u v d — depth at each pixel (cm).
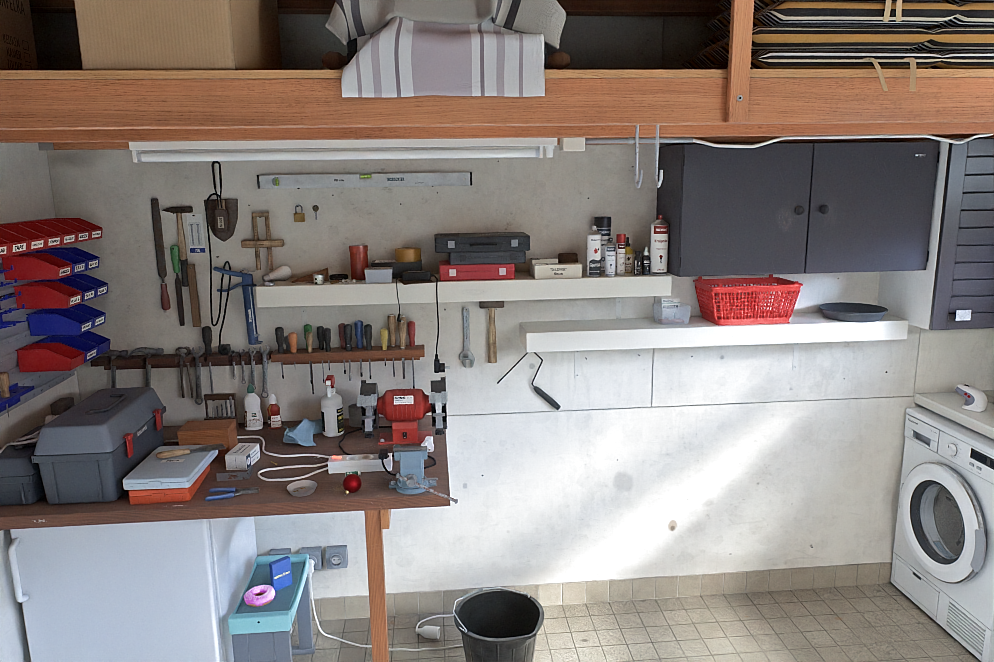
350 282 267.6
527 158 284.0
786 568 331.0
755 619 311.6
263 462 253.0
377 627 235.9
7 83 154.1
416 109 162.8
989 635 275.1
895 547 330.1
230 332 287.0
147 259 278.6
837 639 297.4
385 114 162.4
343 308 289.2
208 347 283.4
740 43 164.2
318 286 264.7
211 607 242.5
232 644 247.2
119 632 241.2
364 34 165.7
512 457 308.4
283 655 249.7
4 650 232.3
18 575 230.3
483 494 310.5
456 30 165.4
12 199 244.8
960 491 281.2
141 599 239.5
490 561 317.1
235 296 284.4
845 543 331.5
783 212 266.8
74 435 217.4
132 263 278.4
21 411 246.1
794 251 270.2
